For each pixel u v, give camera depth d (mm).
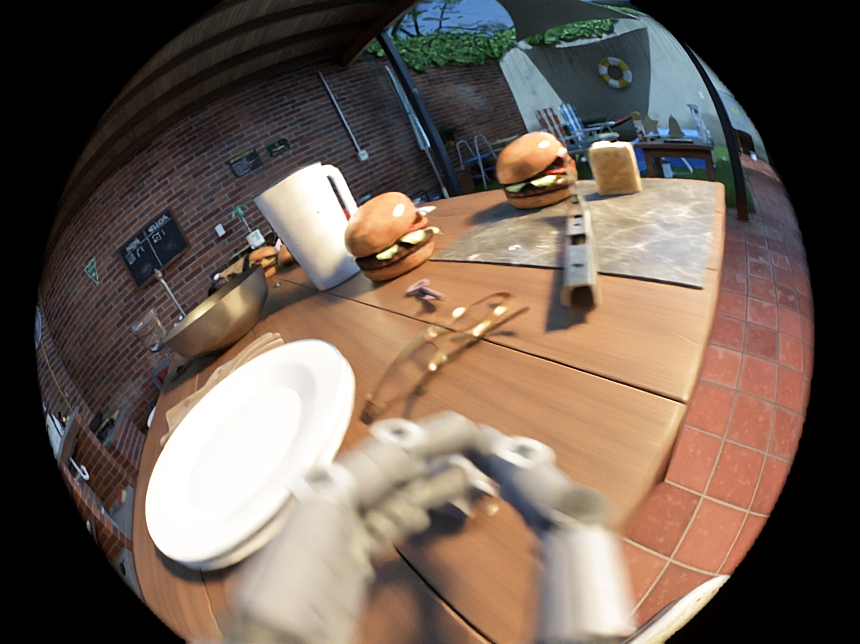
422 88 3828
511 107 4865
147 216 2334
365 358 294
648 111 3238
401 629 96
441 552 124
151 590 121
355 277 526
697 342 146
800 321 576
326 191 479
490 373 210
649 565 494
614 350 176
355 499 67
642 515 615
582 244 241
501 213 482
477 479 132
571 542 52
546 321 227
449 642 85
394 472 77
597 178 372
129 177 2045
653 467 111
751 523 337
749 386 661
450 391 212
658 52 2192
